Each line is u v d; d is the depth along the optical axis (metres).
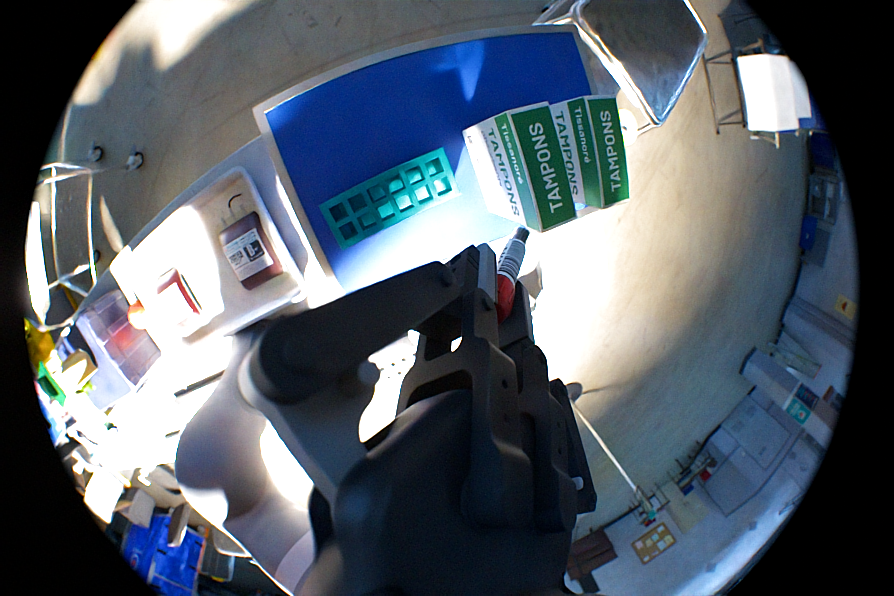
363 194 0.299
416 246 0.397
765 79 0.617
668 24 0.432
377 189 0.352
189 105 0.837
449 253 0.411
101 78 0.515
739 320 2.630
